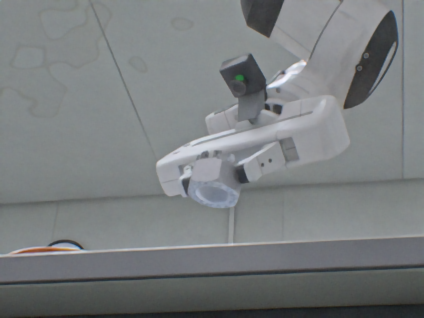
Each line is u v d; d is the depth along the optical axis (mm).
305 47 865
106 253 555
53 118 3737
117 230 4131
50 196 4287
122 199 4231
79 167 4050
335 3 844
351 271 516
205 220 4061
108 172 4072
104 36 3279
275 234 3938
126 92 3555
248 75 800
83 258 557
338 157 3857
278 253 529
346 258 518
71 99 3616
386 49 847
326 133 721
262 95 813
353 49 839
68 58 3396
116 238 4106
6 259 569
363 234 3845
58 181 4165
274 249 531
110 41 3298
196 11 3134
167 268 539
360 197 3958
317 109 764
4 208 4351
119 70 3453
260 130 779
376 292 536
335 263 517
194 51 3318
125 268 546
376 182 3987
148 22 3198
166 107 3624
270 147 730
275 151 734
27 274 558
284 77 869
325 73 870
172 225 4083
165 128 3750
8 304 584
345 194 3984
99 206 4235
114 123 3741
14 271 562
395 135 3695
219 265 533
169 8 3130
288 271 522
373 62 845
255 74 798
